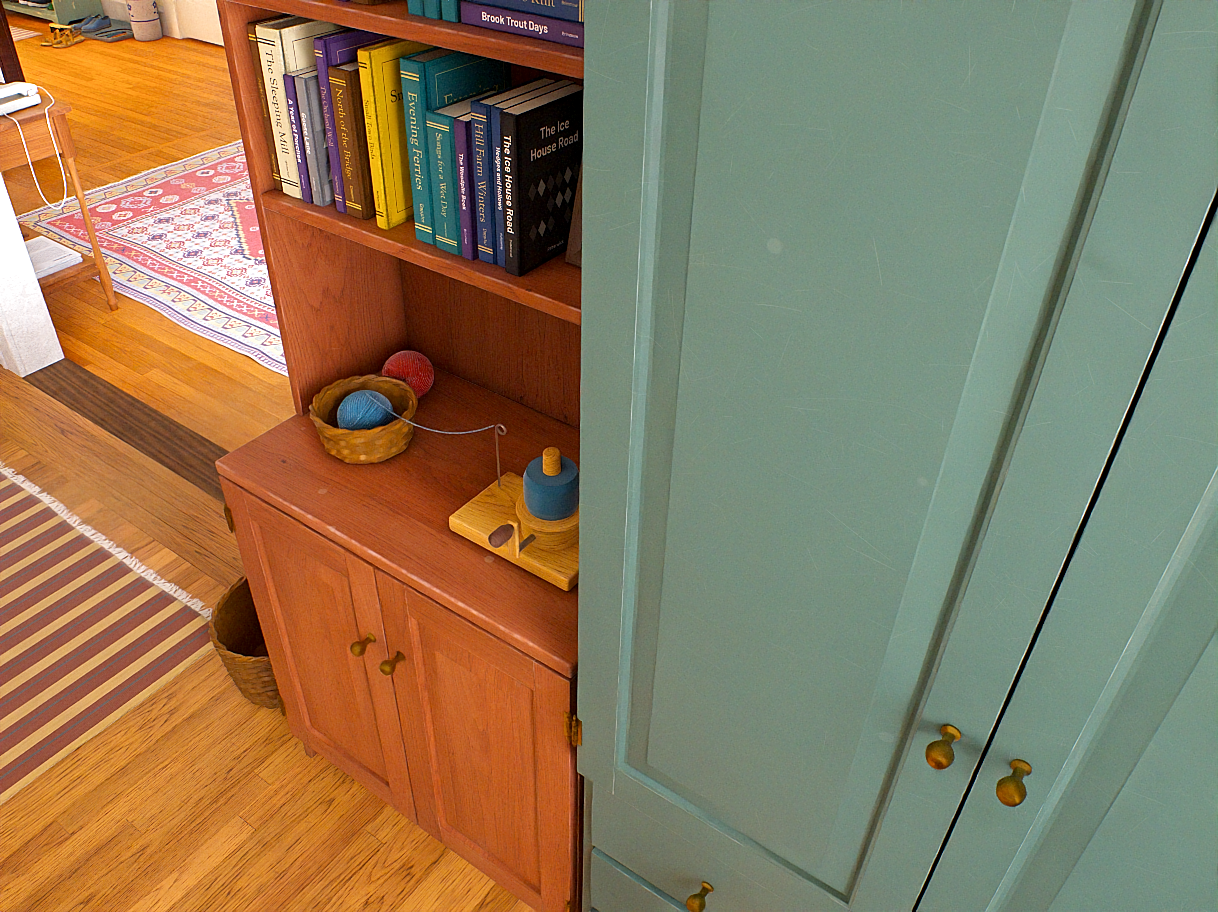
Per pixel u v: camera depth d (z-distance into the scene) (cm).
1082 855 84.5
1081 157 57.8
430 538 142.2
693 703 106.9
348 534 142.4
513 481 148.5
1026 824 86.5
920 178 63.7
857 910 108.1
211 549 254.9
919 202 64.5
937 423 72.0
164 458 284.7
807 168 68.1
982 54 57.7
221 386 316.7
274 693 208.7
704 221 75.3
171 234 406.2
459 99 121.4
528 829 155.8
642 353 86.2
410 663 149.6
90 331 343.1
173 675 220.3
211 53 633.0
